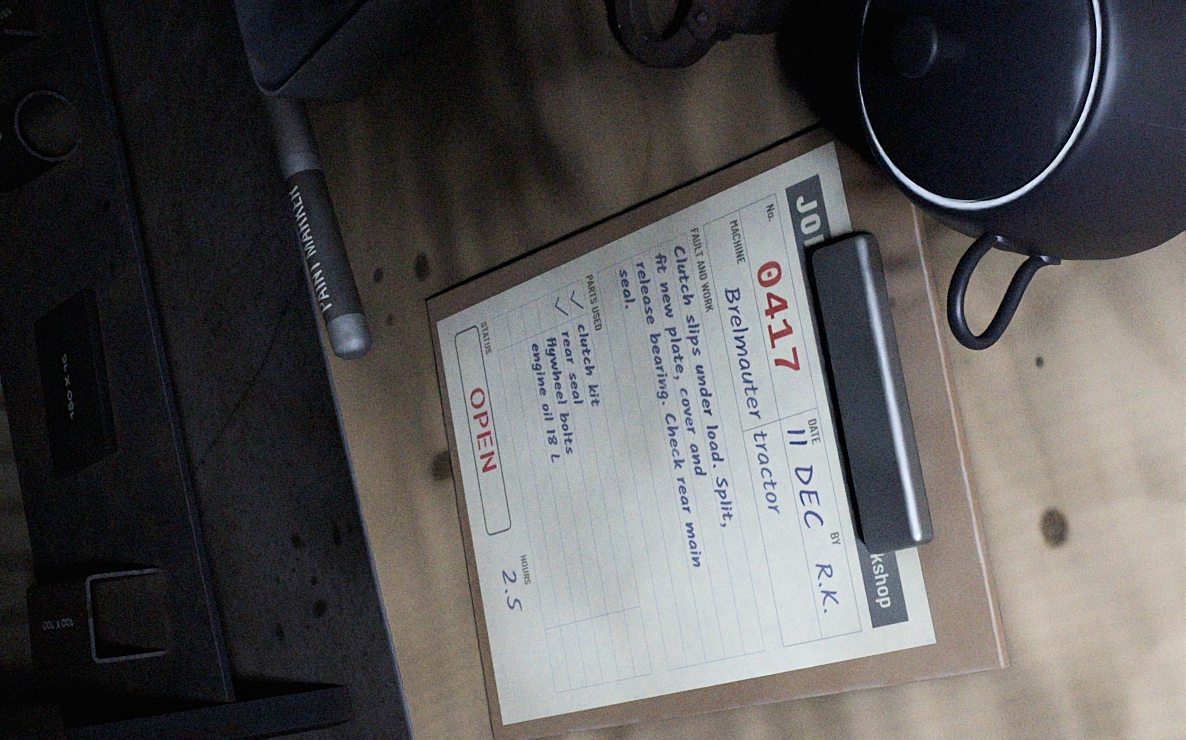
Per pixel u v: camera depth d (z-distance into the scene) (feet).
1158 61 1.518
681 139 2.182
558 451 2.326
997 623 1.857
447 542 2.519
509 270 2.393
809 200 2.019
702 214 2.137
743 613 2.101
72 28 8.363
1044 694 1.830
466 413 2.459
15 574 9.210
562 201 2.334
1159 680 1.737
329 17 2.676
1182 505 1.717
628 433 2.233
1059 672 1.817
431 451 2.541
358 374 2.663
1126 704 1.763
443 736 2.533
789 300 2.042
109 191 8.141
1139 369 1.747
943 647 1.901
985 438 1.875
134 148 9.031
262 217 8.214
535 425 2.357
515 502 2.389
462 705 2.501
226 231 8.433
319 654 7.949
